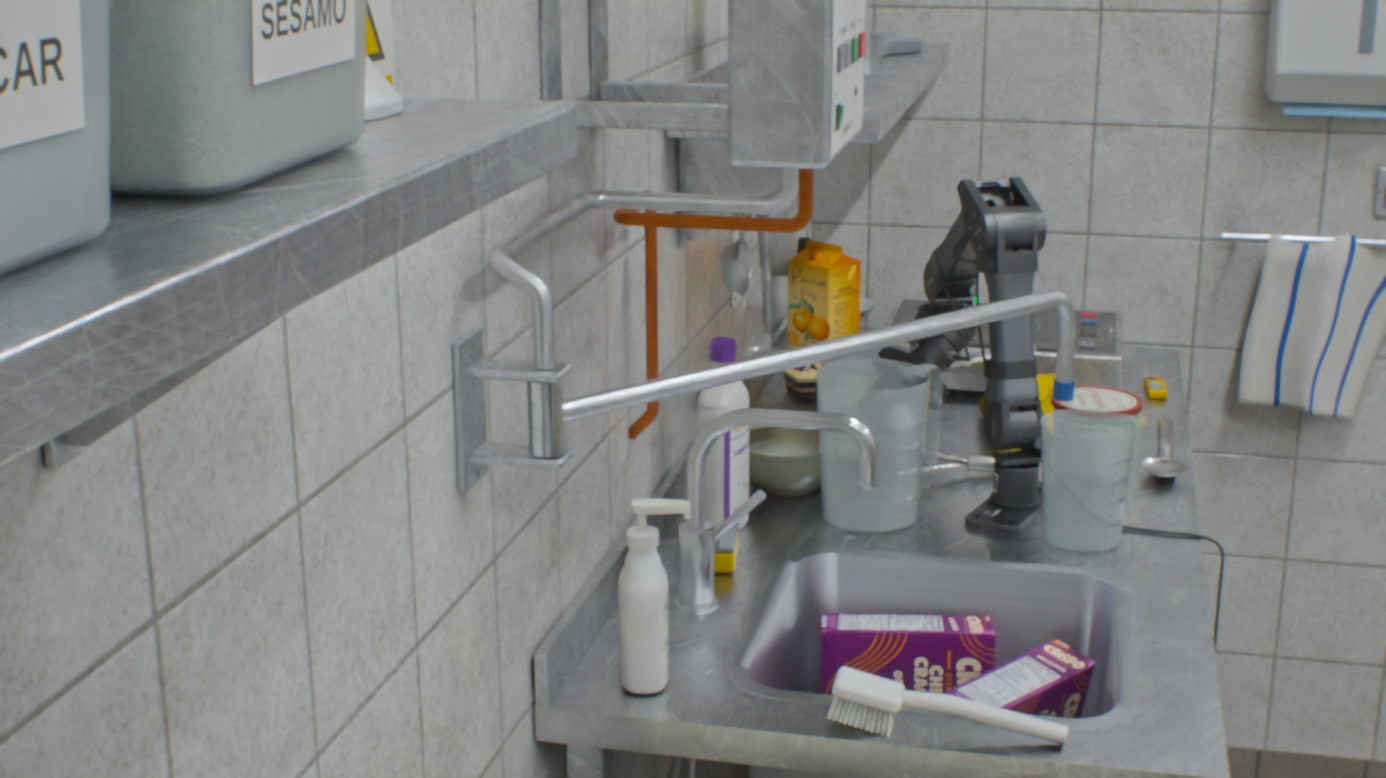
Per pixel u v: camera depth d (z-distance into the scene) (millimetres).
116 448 1000
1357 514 3174
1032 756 1703
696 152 2292
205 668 1121
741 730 1763
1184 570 2153
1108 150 3094
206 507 1109
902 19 3114
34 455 921
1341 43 2830
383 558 1400
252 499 1171
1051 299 1946
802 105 1649
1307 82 2870
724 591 2098
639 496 2205
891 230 3227
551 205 1773
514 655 1748
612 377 2043
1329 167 3014
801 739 1750
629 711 1800
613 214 1911
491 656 1678
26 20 509
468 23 1509
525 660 1784
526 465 1546
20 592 916
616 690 1846
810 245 2959
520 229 1682
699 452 1991
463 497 1574
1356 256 2973
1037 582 2158
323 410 1272
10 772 916
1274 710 3317
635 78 2058
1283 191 3044
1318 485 3176
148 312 508
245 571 1167
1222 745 1721
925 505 2378
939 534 2275
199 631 1110
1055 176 3129
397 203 685
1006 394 2310
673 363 2340
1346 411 3059
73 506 961
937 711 1740
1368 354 3048
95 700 994
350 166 714
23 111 513
